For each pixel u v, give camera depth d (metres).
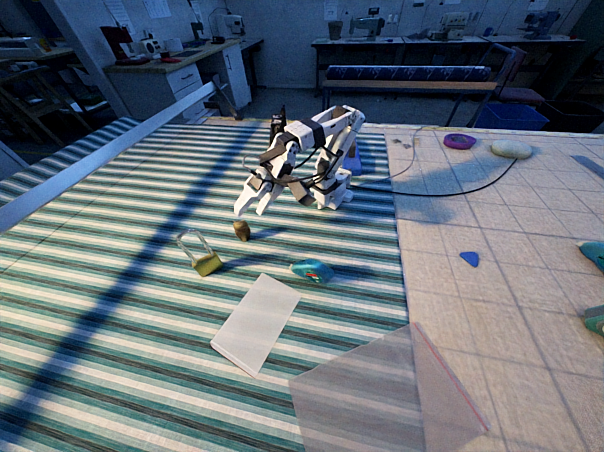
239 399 0.311
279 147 0.368
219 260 0.444
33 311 0.411
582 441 0.271
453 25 2.906
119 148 0.543
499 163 0.693
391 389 0.312
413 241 0.493
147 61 1.994
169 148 0.839
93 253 0.500
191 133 0.923
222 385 0.322
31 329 0.388
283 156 0.379
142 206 0.608
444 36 3.011
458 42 2.916
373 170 0.690
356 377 0.323
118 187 0.676
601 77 2.921
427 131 0.863
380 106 3.437
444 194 0.600
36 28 4.414
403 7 3.161
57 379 0.335
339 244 0.494
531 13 2.775
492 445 0.272
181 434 0.288
